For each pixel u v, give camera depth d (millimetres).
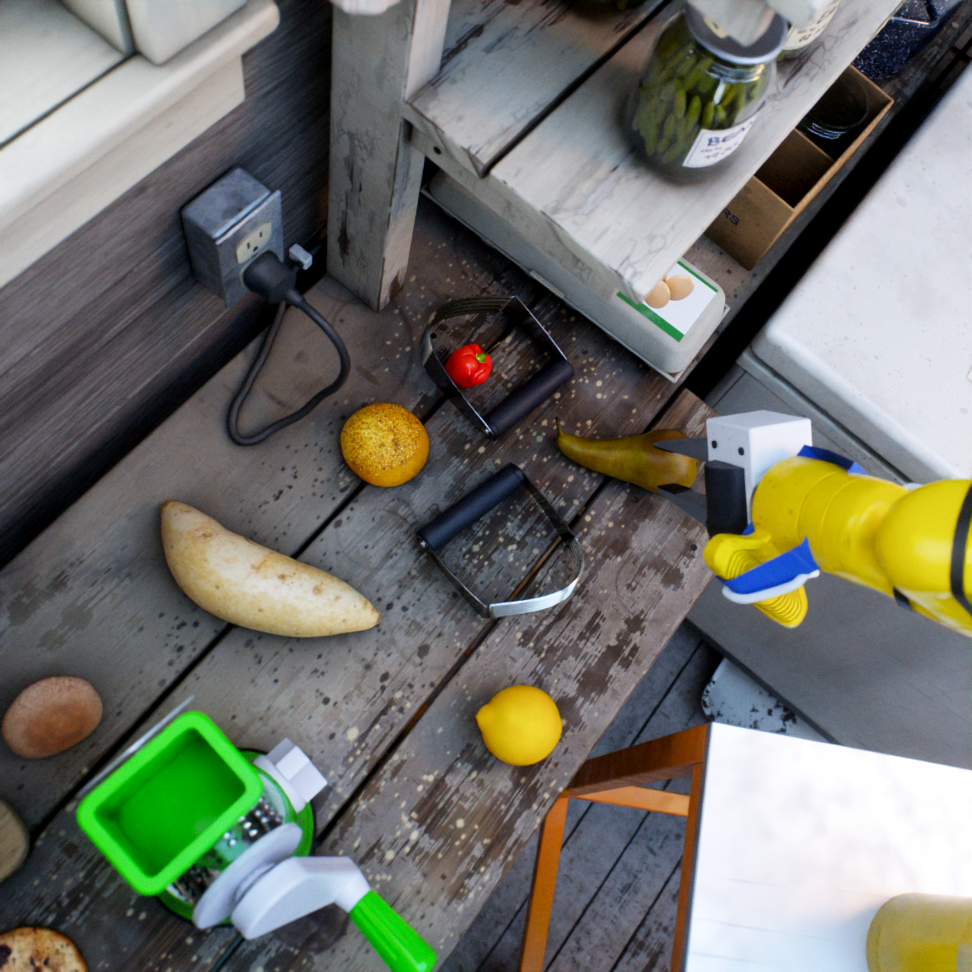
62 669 839
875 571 680
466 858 865
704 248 1147
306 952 811
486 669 924
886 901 914
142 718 851
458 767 889
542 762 908
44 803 803
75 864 794
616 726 1803
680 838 1763
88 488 981
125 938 785
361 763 870
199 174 767
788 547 737
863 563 679
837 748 953
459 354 981
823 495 710
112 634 857
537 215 730
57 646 844
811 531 708
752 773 925
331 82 767
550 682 934
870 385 1066
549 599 924
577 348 1063
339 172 857
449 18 764
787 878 899
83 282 734
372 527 944
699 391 1719
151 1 565
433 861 857
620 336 1037
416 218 1069
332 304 1012
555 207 728
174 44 607
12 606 846
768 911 885
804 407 1124
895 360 1085
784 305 1081
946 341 1111
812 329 1073
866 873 918
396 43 684
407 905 841
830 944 889
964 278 1149
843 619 1429
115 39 600
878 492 685
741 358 1128
